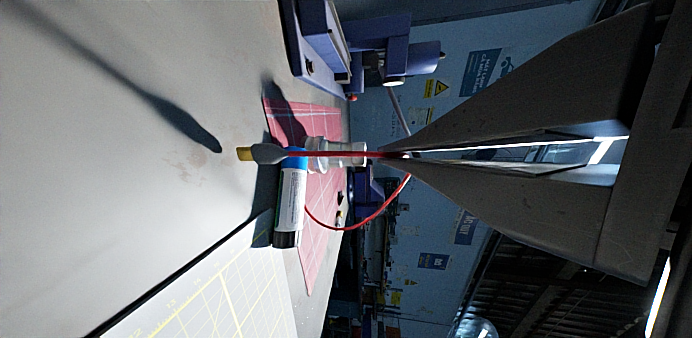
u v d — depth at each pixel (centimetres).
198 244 8.0
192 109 7.7
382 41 29.7
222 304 9.1
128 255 5.8
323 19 15.9
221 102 9.2
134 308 5.9
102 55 5.3
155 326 6.3
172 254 7.0
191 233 7.7
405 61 29.0
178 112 7.2
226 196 9.5
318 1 15.4
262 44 12.6
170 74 6.9
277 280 14.5
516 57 155.1
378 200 65.8
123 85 5.6
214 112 8.8
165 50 6.7
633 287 254.2
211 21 8.7
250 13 11.4
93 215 5.1
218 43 9.0
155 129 6.4
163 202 6.7
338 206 43.7
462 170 5.5
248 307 11.1
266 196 13.2
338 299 257.6
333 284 267.9
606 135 6.0
